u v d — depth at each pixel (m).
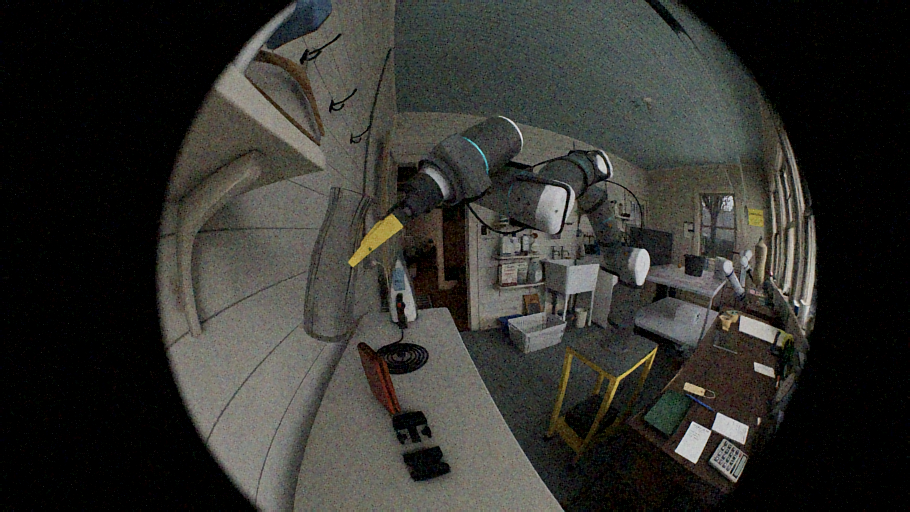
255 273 0.205
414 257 6.704
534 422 1.135
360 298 0.936
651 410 0.368
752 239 1.233
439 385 0.408
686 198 2.538
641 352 0.663
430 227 8.846
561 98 1.608
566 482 0.629
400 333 0.648
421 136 2.002
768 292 0.536
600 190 0.620
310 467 0.124
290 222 0.330
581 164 0.425
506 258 2.365
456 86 1.481
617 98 1.342
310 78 0.216
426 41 0.802
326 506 0.070
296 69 0.127
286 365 0.257
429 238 8.915
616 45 0.626
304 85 0.187
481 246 2.466
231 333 0.121
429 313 0.835
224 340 0.100
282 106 0.173
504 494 0.160
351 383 0.368
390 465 0.192
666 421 0.311
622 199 3.166
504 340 2.337
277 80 0.109
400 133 1.915
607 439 0.858
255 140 0.053
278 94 0.139
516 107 1.905
